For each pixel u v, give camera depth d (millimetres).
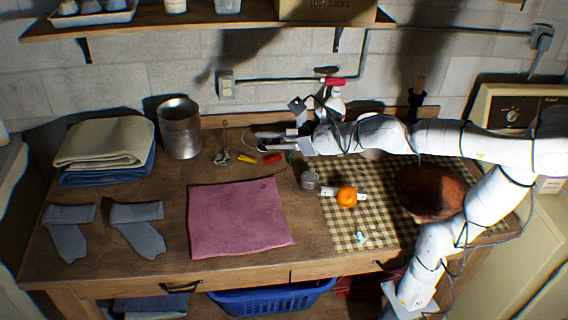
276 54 1388
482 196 712
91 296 1089
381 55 1457
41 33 989
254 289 1753
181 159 1374
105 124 1309
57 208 1129
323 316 1665
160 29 1037
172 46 1297
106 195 1215
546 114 562
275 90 1486
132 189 1243
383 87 1557
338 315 1671
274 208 1204
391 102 1614
